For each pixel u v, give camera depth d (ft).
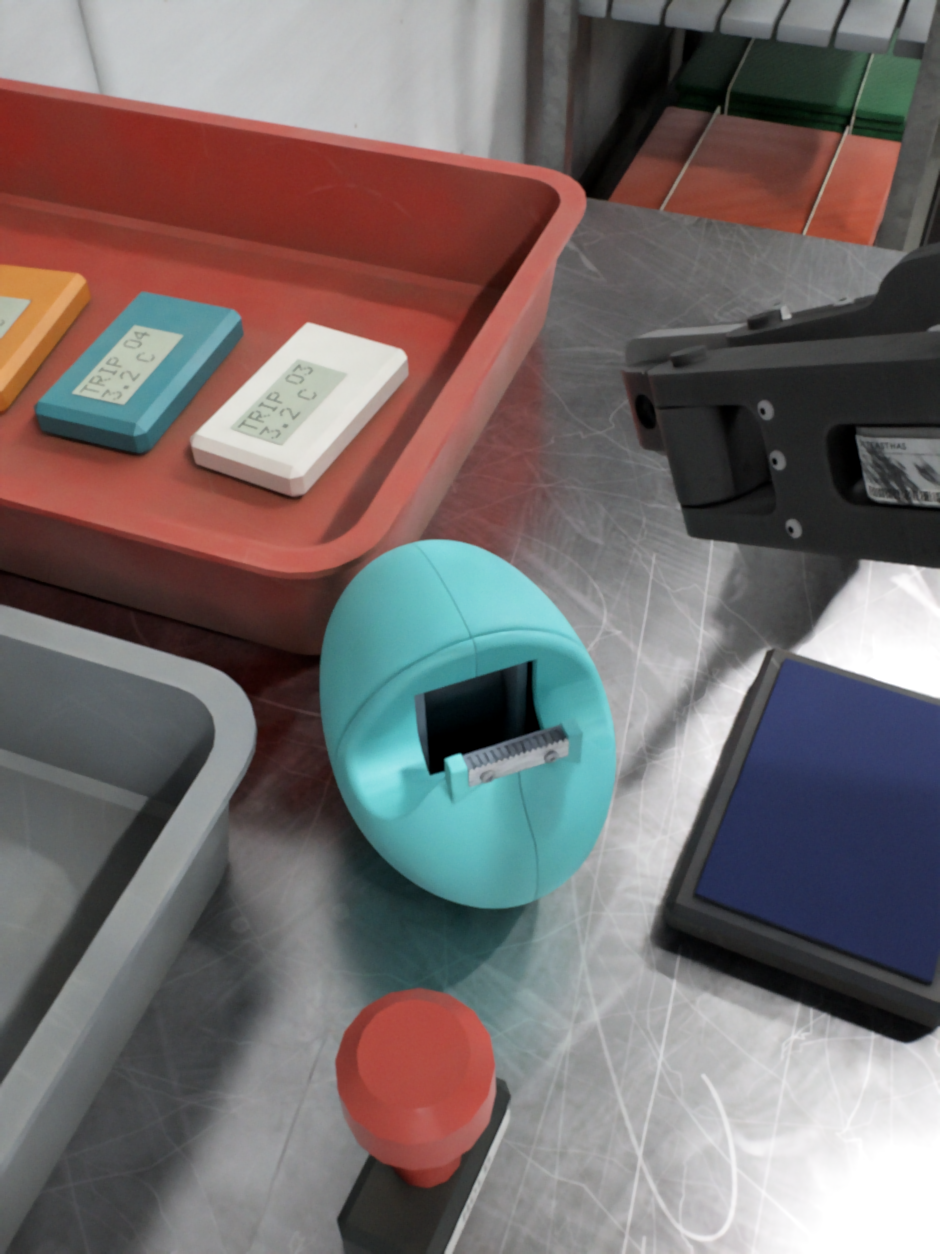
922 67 4.705
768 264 1.950
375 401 1.669
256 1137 1.061
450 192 1.810
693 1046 1.107
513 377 1.768
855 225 5.657
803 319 0.586
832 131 6.563
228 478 1.614
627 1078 1.089
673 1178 1.032
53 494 1.323
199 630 1.454
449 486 1.592
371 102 3.996
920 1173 1.031
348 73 3.793
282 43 3.380
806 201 5.806
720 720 1.351
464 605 1.071
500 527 1.561
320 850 1.251
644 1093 1.080
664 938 1.178
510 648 1.061
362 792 1.089
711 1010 1.129
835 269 1.937
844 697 1.312
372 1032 0.865
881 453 0.460
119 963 0.957
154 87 2.887
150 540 1.278
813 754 1.263
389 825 1.066
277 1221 1.015
